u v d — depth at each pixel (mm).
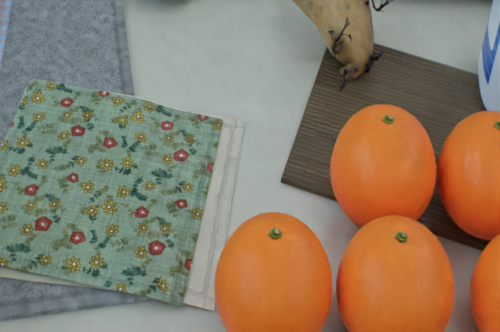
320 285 560
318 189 696
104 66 770
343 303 578
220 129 731
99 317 606
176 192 680
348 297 572
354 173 628
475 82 797
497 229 639
